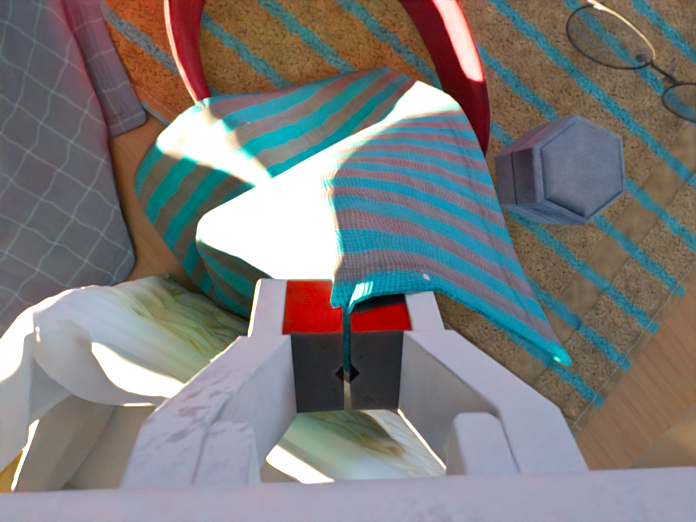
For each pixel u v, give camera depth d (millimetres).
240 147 242
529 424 64
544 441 62
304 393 87
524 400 67
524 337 97
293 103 269
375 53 296
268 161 246
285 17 288
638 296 329
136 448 61
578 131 266
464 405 72
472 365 73
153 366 154
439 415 78
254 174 246
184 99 284
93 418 250
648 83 320
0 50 263
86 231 279
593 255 323
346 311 86
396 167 148
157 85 282
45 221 275
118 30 277
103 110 280
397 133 183
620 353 330
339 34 293
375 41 296
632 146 321
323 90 276
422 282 89
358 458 177
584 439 335
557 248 319
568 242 320
